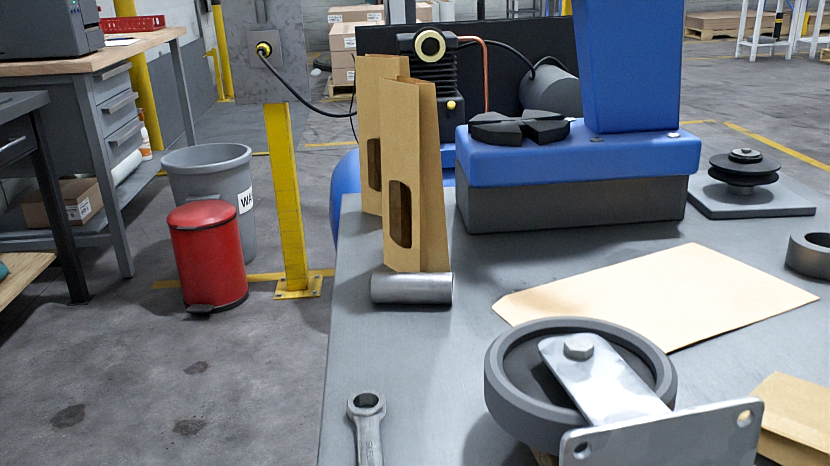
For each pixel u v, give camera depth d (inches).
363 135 32.81
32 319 96.14
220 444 69.20
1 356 87.12
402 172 25.59
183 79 144.02
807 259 25.61
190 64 214.79
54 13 92.35
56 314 97.25
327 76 289.35
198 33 245.19
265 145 181.35
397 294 24.54
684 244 29.02
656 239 29.64
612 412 14.58
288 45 85.81
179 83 144.24
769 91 220.65
